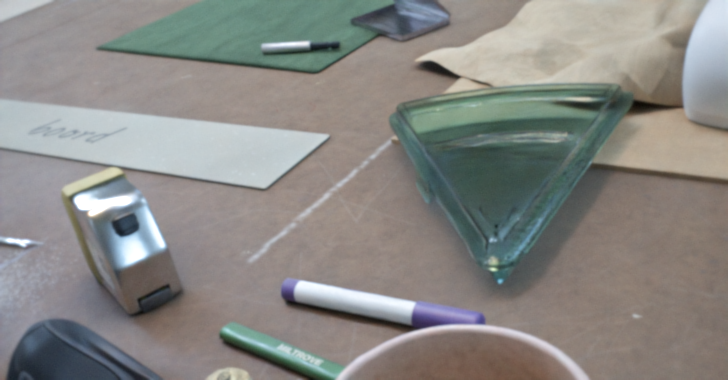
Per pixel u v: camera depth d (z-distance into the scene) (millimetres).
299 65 821
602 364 389
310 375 410
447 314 420
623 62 601
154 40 982
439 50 776
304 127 691
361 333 438
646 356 389
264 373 422
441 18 877
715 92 547
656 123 586
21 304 518
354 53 835
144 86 850
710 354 383
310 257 512
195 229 567
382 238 518
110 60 950
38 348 368
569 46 711
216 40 941
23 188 673
